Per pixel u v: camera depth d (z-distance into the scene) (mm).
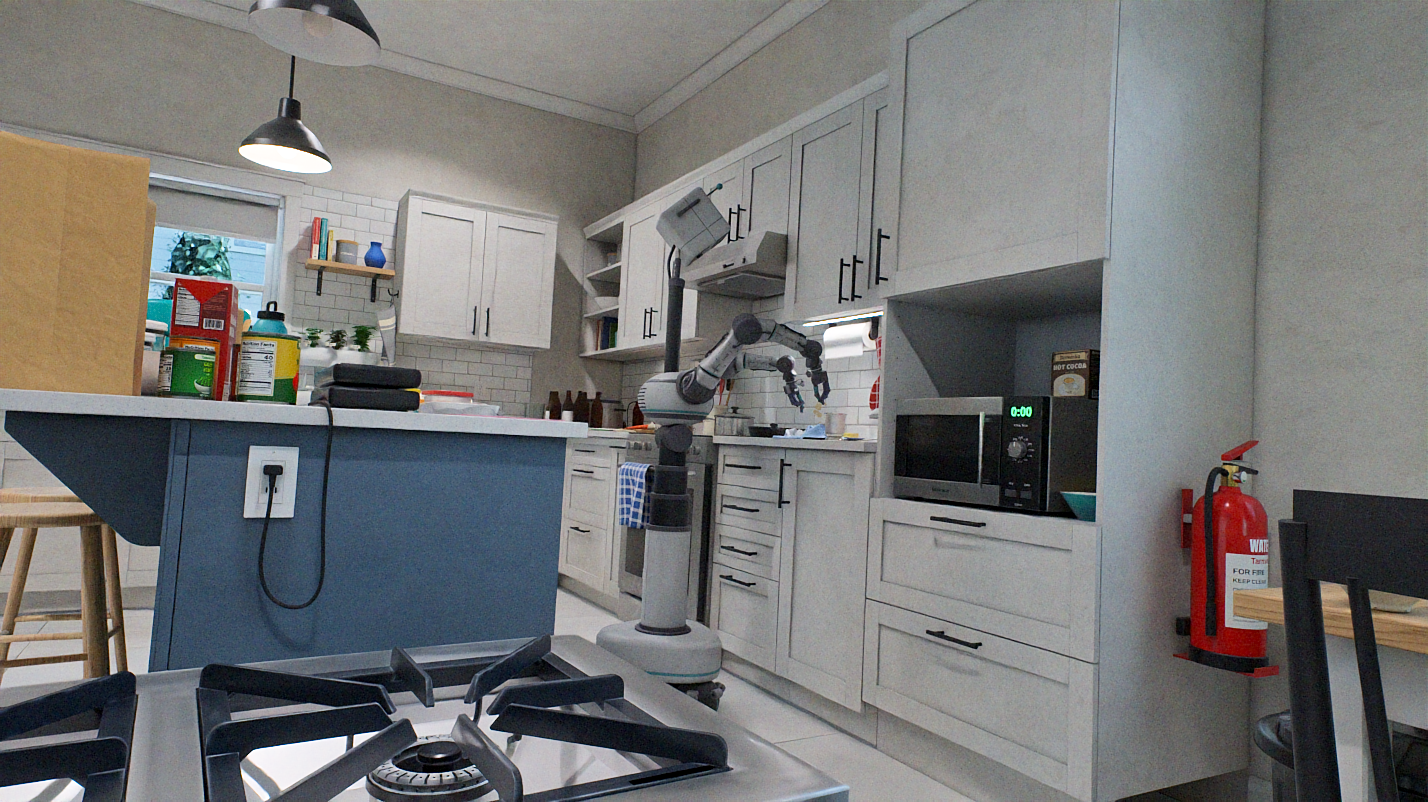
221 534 1339
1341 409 2032
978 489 2231
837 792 730
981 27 2294
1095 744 1859
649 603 2743
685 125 5149
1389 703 922
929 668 2287
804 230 3422
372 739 713
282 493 1375
